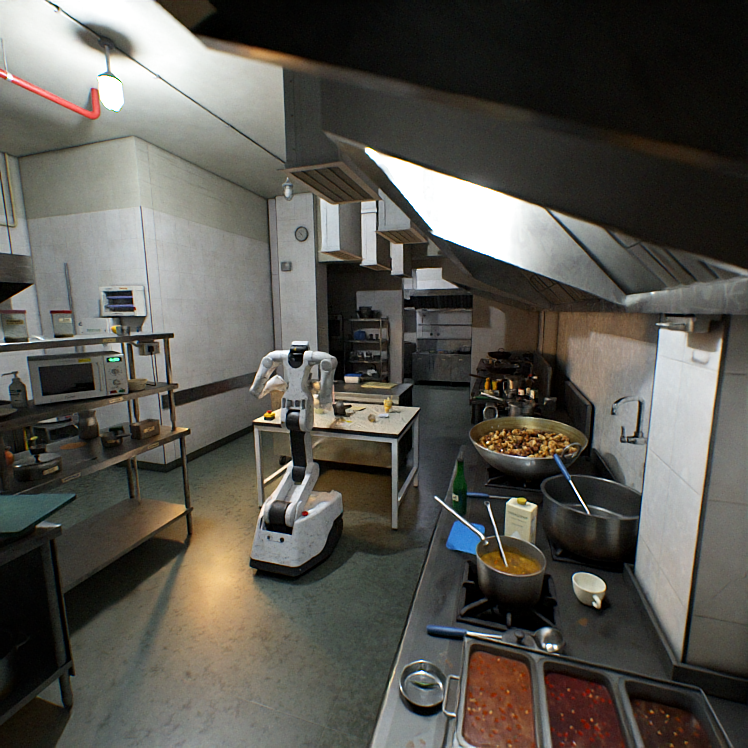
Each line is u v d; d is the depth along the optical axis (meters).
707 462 0.904
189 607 2.348
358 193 1.847
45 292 4.485
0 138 3.841
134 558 2.824
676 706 0.841
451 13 0.343
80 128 3.648
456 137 0.622
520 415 2.889
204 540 3.040
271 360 2.826
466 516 1.797
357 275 7.630
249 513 3.444
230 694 1.810
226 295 5.170
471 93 0.347
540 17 0.324
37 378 2.220
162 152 4.124
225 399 5.232
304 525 2.610
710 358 0.911
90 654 2.029
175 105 3.259
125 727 1.670
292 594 2.450
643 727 0.803
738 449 0.881
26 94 3.078
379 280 7.512
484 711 0.820
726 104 0.296
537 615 1.171
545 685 0.883
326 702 1.769
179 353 4.450
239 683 1.864
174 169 4.281
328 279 7.825
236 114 3.415
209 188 4.797
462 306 9.258
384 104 0.647
